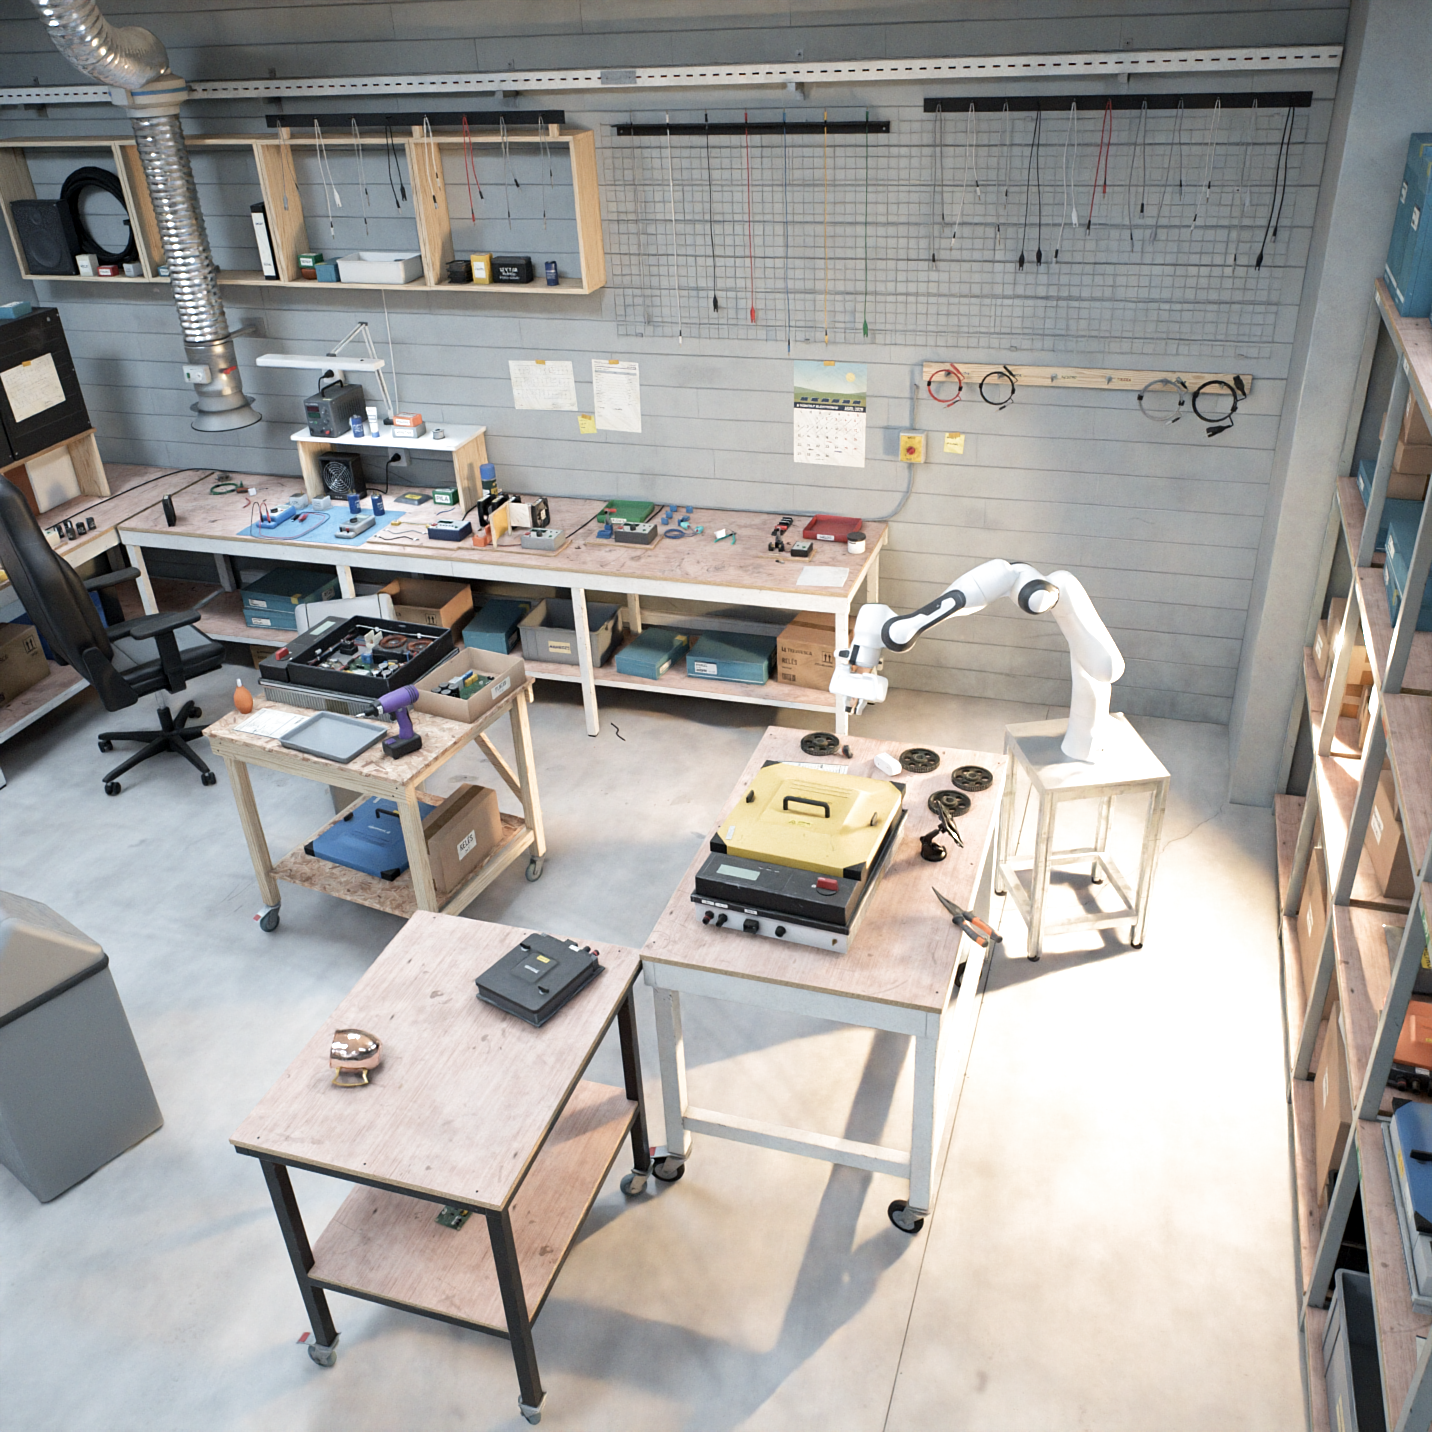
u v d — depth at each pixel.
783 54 4.752
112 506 6.088
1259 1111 3.692
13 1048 3.372
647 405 5.589
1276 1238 3.332
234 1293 3.326
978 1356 3.090
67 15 4.466
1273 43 4.284
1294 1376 3.013
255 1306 3.291
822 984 3.003
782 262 5.118
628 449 5.717
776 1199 3.504
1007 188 4.741
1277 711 4.761
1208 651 5.359
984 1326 3.156
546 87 4.956
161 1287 3.351
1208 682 5.423
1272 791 4.920
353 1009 3.029
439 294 5.633
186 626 5.544
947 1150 3.620
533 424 5.800
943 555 5.510
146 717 5.961
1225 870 4.645
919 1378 3.049
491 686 4.207
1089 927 4.231
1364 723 3.938
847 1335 3.151
